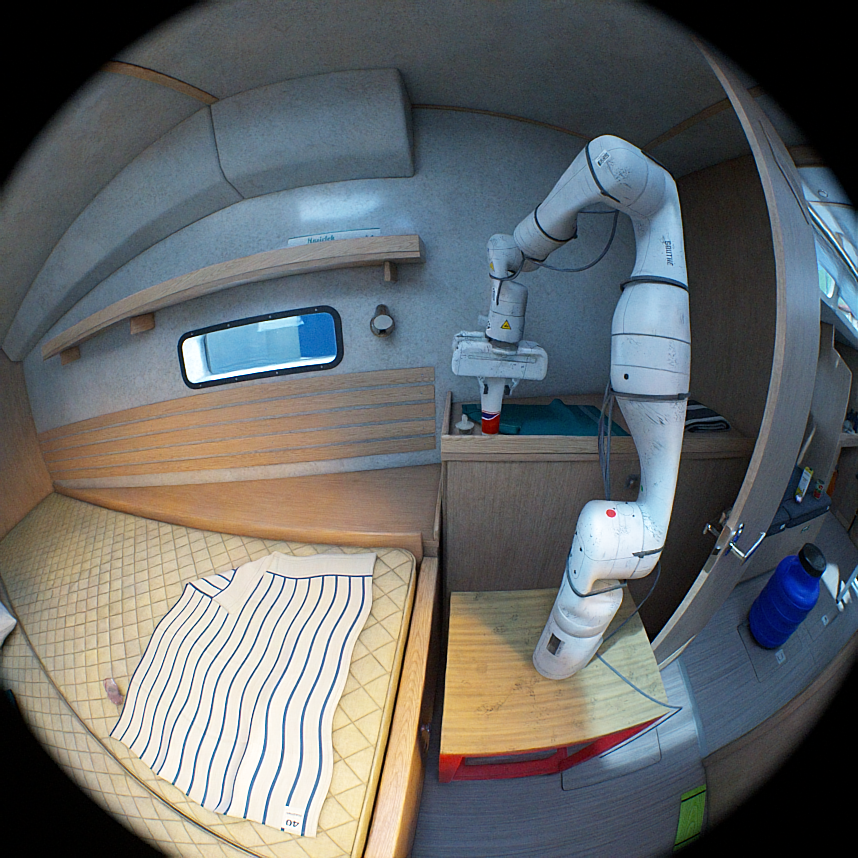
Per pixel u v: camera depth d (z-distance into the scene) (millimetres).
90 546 593
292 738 297
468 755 316
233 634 465
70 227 374
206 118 383
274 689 370
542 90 460
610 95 379
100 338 721
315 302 851
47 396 712
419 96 561
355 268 830
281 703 352
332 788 229
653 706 290
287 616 526
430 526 806
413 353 953
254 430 963
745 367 674
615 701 329
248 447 981
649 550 273
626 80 278
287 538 763
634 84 280
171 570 597
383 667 447
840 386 644
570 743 288
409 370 964
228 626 481
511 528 790
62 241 385
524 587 877
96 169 267
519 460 703
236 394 908
